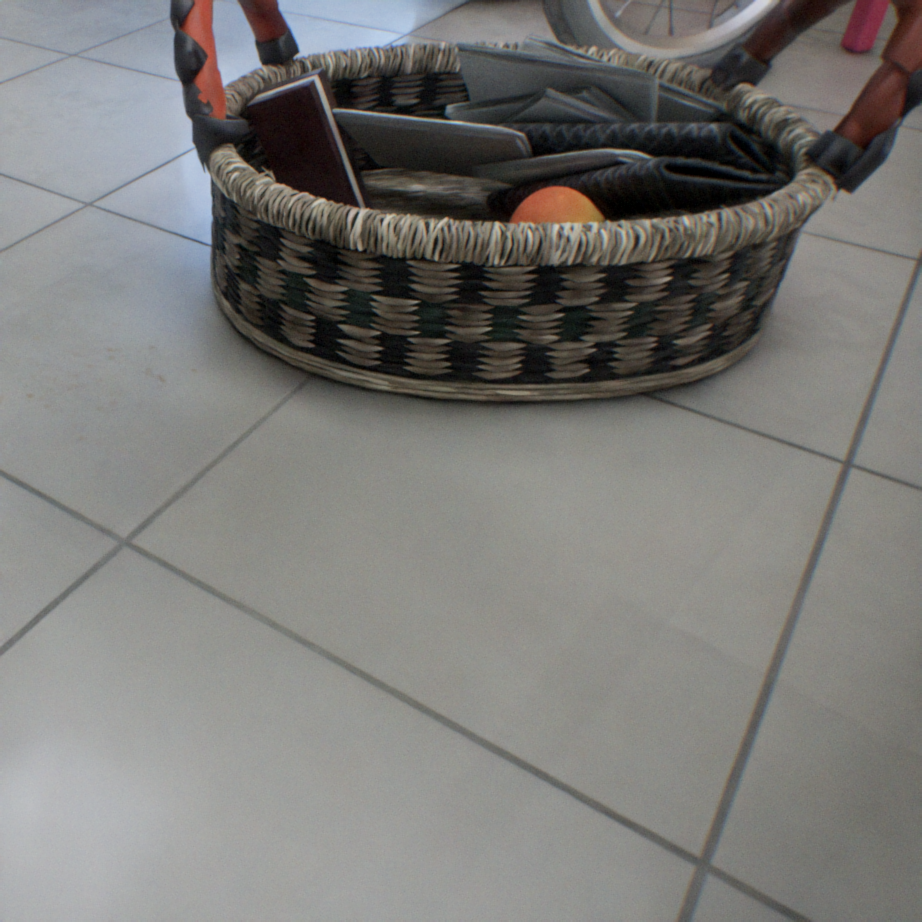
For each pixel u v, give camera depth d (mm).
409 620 485
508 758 423
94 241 812
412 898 376
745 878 379
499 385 611
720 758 421
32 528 542
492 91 738
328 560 518
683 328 599
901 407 613
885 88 576
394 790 412
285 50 768
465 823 400
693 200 659
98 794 413
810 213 583
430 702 446
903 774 413
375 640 475
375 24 1282
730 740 428
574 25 985
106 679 460
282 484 567
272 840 396
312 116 714
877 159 584
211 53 638
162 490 565
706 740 428
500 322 585
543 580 504
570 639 473
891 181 873
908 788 408
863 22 1127
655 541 525
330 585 504
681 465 573
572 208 643
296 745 430
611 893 376
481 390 614
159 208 859
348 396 634
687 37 1034
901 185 866
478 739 431
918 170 890
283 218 589
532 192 719
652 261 564
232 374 656
